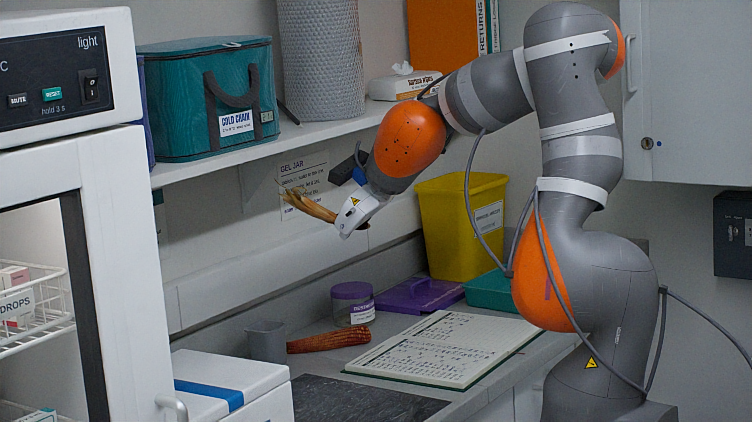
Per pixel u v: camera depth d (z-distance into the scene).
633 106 2.653
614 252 1.892
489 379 2.412
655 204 2.991
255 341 2.543
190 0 2.468
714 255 2.833
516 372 2.472
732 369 2.970
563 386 1.953
